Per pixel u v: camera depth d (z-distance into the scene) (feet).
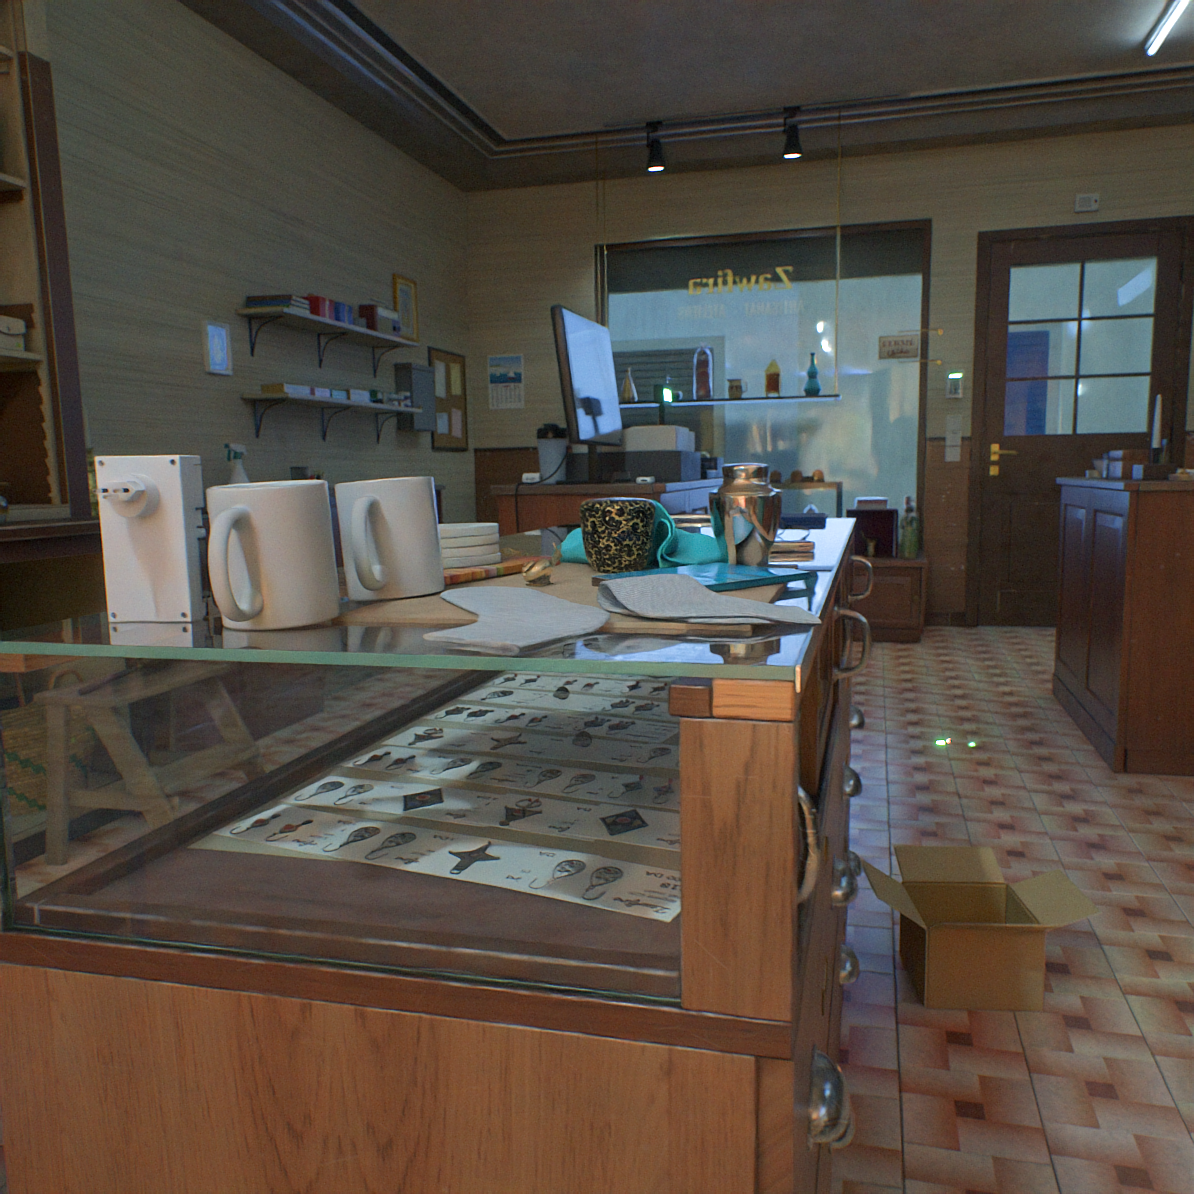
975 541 19.720
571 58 15.880
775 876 1.808
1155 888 7.668
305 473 15.596
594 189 20.690
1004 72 16.810
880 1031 5.787
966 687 14.614
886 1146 4.817
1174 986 6.245
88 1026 2.245
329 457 16.271
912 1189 4.534
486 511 22.200
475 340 21.745
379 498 2.638
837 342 19.211
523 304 21.377
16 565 10.043
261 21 13.230
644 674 1.821
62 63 10.903
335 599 2.352
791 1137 1.887
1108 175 18.374
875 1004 6.074
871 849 8.515
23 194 9.306
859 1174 4.631
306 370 15.577
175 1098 2.211
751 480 3.233
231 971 2.130
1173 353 18.489
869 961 6.599
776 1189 1.909
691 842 1.839
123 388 11.824
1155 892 7.597
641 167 19.784
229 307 13.716
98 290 11.429
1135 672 10.304
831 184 19.551
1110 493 10.921
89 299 11.302
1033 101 17.675
